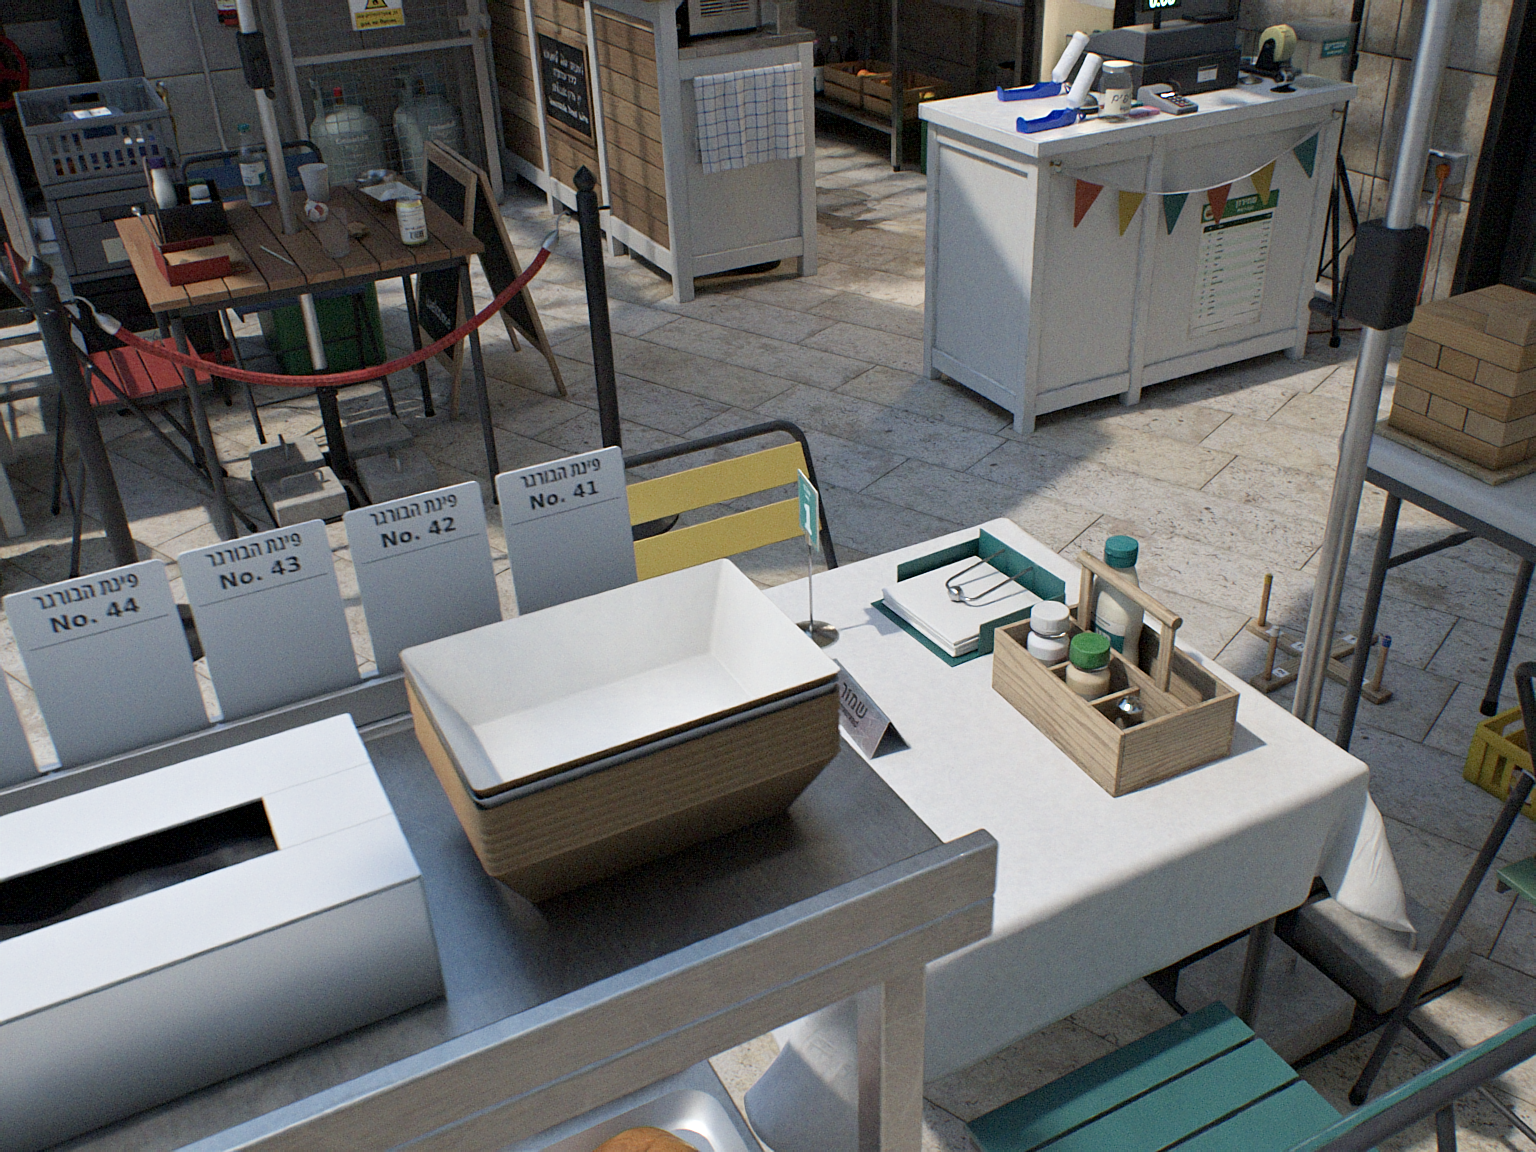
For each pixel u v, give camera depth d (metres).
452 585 0.721
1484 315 2.246
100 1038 0.503
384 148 6.619
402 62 6.488
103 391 3.560
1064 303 4.048
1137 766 1.598
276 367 4.885
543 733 0.644
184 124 6.184
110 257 4.298
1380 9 4.745
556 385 4.574
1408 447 2.344
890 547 3.626
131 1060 0.513
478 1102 0.516
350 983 0.544
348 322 4.755
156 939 0.511
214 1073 0.533
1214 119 3.956
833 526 3.736
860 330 4.970
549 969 0.579
